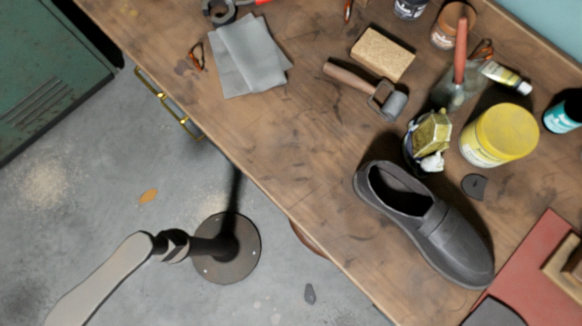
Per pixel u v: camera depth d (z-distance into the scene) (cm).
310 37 71.3
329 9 73.0
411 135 62.6
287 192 63.1
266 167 64.3
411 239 59.6
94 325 114.5
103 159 129.2
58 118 131.2
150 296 116.8
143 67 69.8
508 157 56.1
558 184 63.2
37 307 116.0
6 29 91.0
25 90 107.8
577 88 63.4
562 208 62.0
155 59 70.2
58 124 132.9
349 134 65.9
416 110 67.0
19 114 112.1
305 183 63.5
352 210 62.2
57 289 117.5
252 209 124.1
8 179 127.4
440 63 69.6
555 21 59.6
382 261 59.9
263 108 67.3
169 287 117.5
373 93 64.5
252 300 116.3
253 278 118.1
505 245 60.4
